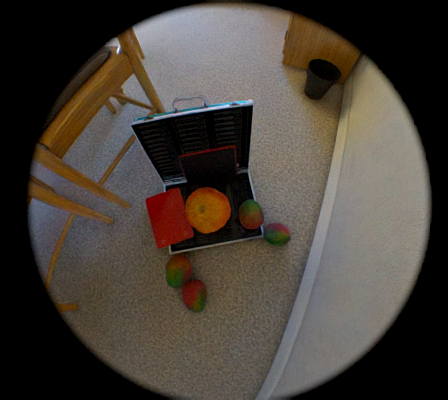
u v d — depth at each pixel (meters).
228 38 1.164
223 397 0.573
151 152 0.642
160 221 0.729
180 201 0.754
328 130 0.922
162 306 0.678
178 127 0.575
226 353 0.629
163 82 1.023
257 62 1.078
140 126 0.537
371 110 0.621
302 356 0.485
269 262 0.729
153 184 0.827
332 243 0.611
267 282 0.707
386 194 0.419
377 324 0.291
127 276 0.709
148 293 0.691
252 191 0.782
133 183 0.828
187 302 0.615
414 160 0.341
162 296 0.689
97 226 0.768
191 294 0.611
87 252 0.733
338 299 0.455
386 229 0.380
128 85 1.023
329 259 0.590
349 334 0.355
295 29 0.846
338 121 0.942
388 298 0.296
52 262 0.520
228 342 0.641
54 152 0.415
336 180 0.744
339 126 0.909
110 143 0.895
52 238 0.747
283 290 0.697
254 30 1.206
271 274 0.716
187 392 0.577
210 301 0.686
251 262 0.729
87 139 0.906
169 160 0.685
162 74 1.046
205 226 0.649
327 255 0.613
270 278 0.711
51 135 0.381
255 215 0.665
